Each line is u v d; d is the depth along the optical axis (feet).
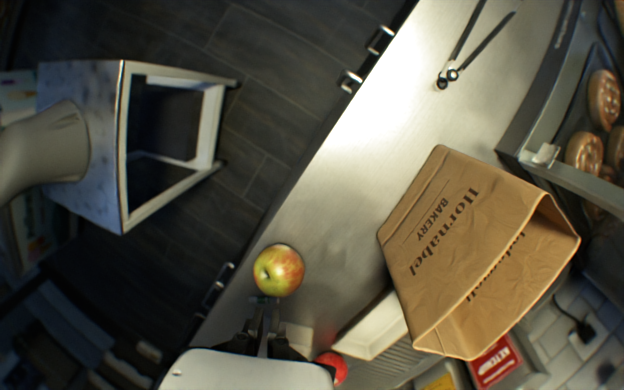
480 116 0.889
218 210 4.706
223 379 0.342
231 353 0.457
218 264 5.161
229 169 4.405
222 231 4.857
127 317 6.588
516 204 0.436
